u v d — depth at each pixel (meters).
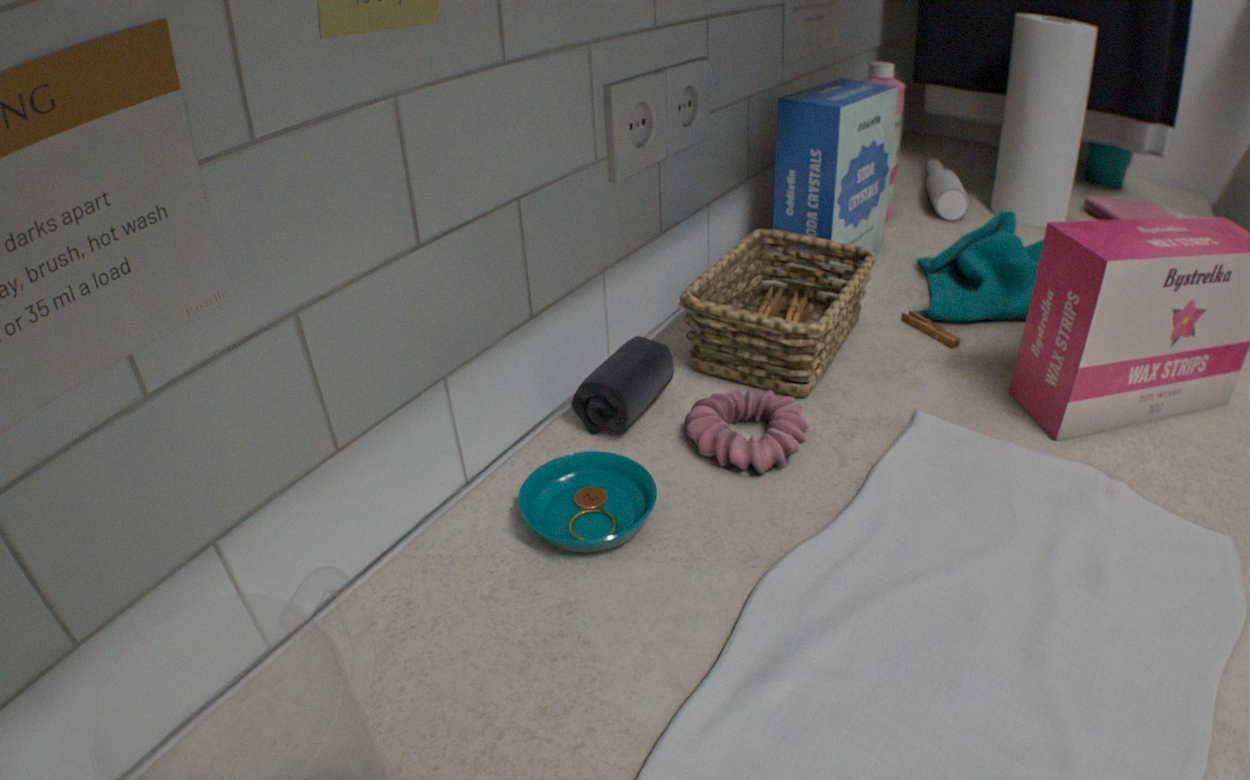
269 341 0.393
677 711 0.410
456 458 0.564
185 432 0.360
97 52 0.259
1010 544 0.497
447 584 0.497
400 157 0.436
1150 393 0.591
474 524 0.546
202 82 0.312
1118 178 1.175
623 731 0.400
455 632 0.462
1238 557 0.455
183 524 0.370
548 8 0.504
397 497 0.519
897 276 0.873
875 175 0.862
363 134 0.407
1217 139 1.139
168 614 0.371
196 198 0.327
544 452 0.616
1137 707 0.375
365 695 0.420
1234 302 0.553
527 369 0.611
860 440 0.612
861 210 0.858
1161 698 0.377
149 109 0.290
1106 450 0.583
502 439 0.608
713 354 0.681
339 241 0.416
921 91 1.438
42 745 0.305
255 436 0.401
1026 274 0.769
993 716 0.386
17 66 0.229
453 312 0.518
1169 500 0.524
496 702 0.418
